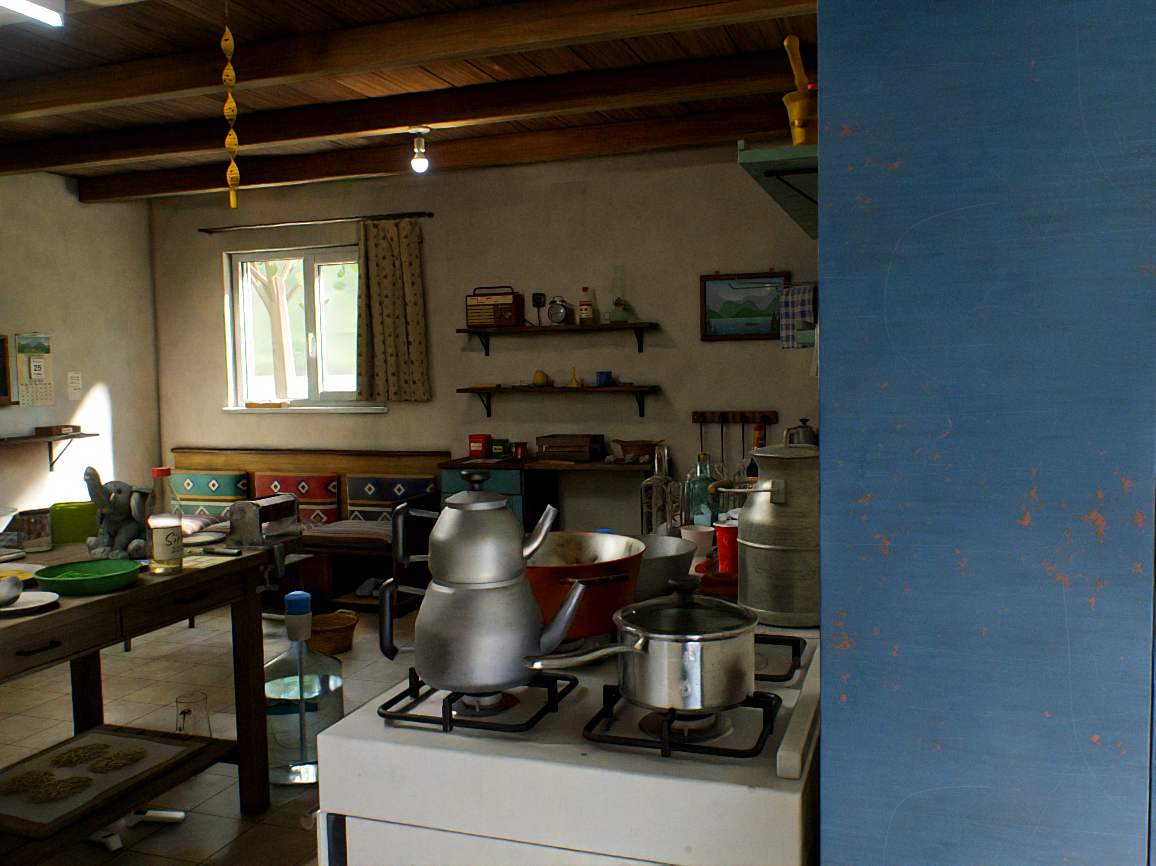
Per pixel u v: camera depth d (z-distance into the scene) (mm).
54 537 2996
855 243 855
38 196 5569
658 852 1104
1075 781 828
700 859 1089
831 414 872
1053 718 830
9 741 3586
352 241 5899
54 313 5675
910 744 870
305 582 5370
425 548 5489
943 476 845
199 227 6252
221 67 3514
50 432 5493
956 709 855
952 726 857
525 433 5621
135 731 3104
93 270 5940
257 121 4436
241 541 2863
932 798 867
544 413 5574
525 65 3809
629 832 1114
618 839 1119
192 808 3006
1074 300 803
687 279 5252
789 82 3669
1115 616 809
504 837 1167
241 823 2900
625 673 1209
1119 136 784
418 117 4175
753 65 3707
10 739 3606
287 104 4297
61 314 5721
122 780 2674
